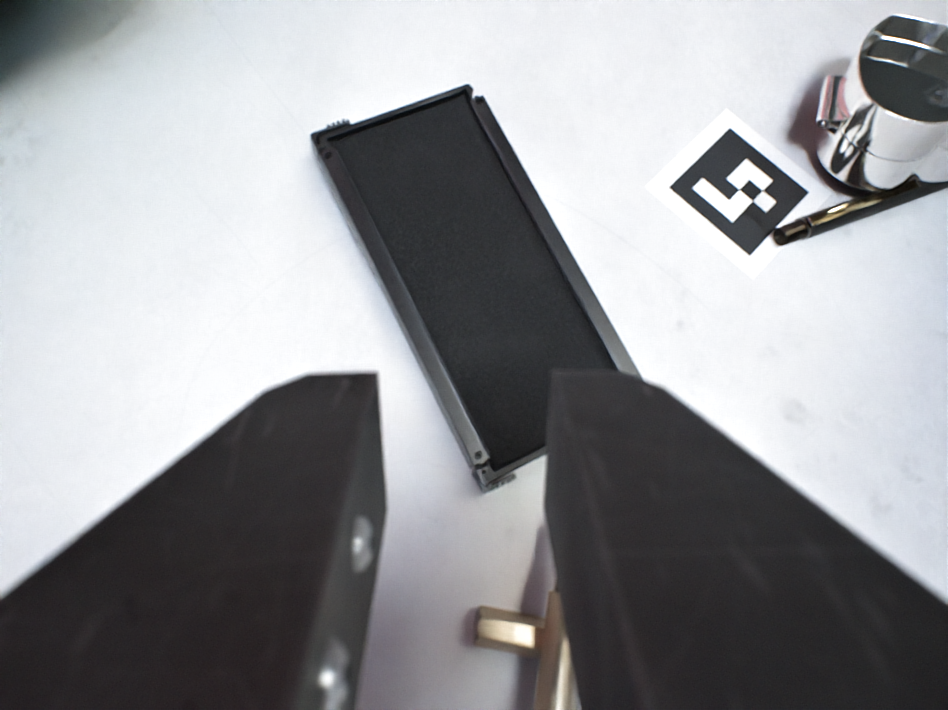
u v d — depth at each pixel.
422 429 0.168
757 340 0.184
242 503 0.069
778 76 0.213
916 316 0.191
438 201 0.178
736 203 0.197
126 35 0.195
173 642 0.053
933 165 0.189
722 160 0.201
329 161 0.175
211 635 0.054
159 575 0.060
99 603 0.057
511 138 0.196
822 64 0.216
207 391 0.166
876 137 0.179
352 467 0.074
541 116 0.200
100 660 0.052
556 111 0.201
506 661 0.153
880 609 0.056
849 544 0.063
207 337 0.170
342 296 0.177
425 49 0.203
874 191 0.196
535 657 0.150
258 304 0.174
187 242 0.177
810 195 0.200
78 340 0.167
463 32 0.206
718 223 0.194
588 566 0.068
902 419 0.181
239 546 0.063
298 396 0.089
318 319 0.174
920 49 0.195
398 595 0.155
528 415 0.165
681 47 0.213
